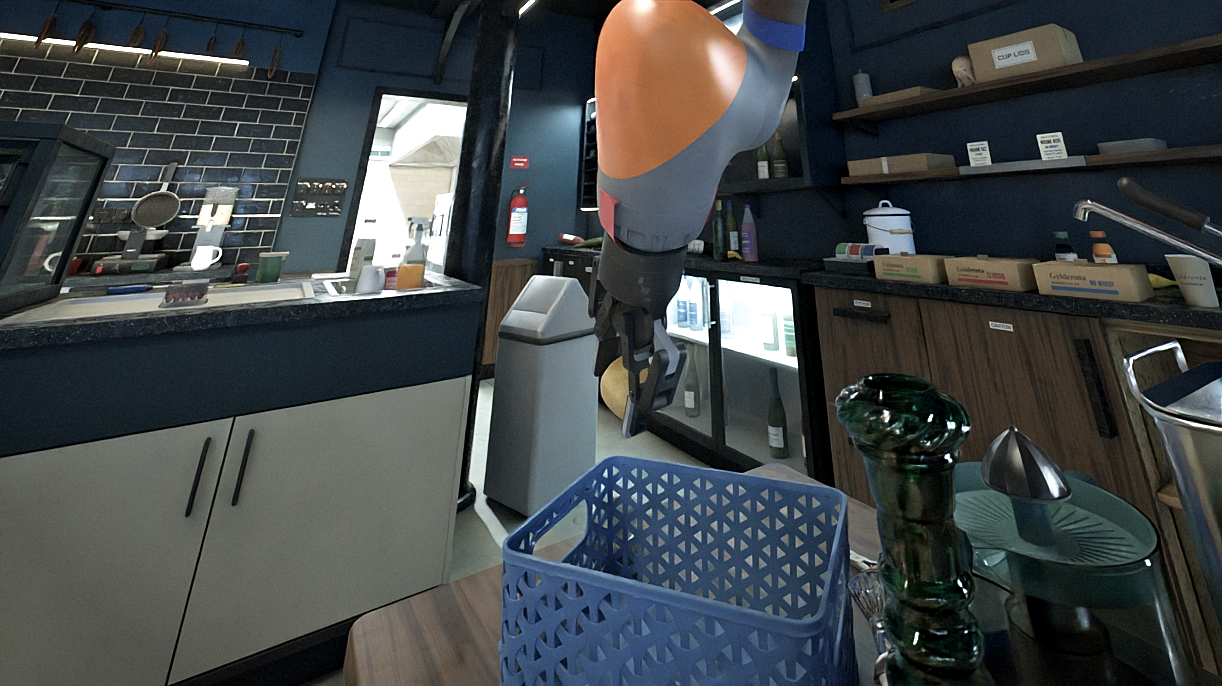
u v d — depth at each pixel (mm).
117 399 1290
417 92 4326
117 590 1202
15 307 1528
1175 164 1629
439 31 4591
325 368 1525
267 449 1409
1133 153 1536
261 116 3622
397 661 466
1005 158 2038
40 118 3040
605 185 416
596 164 4852
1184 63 1614
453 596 546
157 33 3460
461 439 1652
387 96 4245
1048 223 1879
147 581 1230
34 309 1510
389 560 1472
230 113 3533
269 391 1444
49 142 1513
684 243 420
